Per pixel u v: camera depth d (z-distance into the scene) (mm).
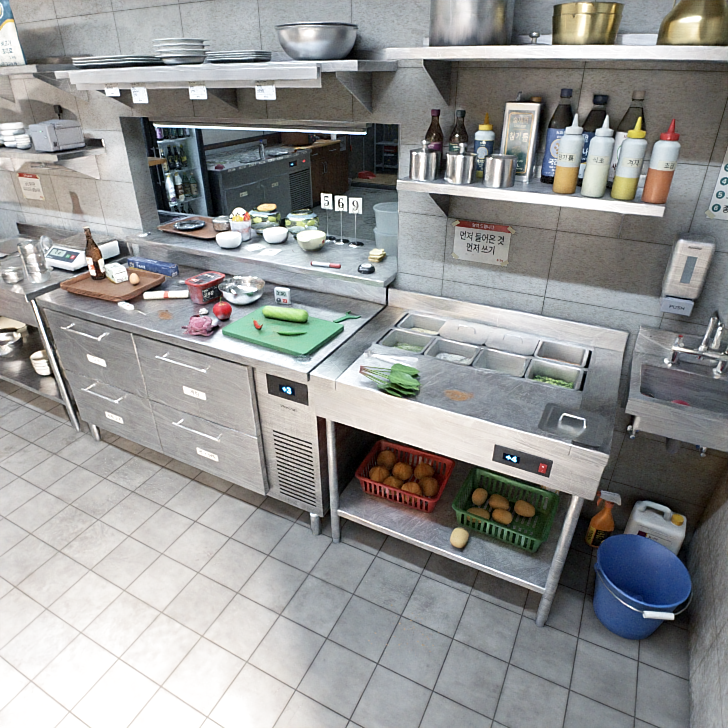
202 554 2092
